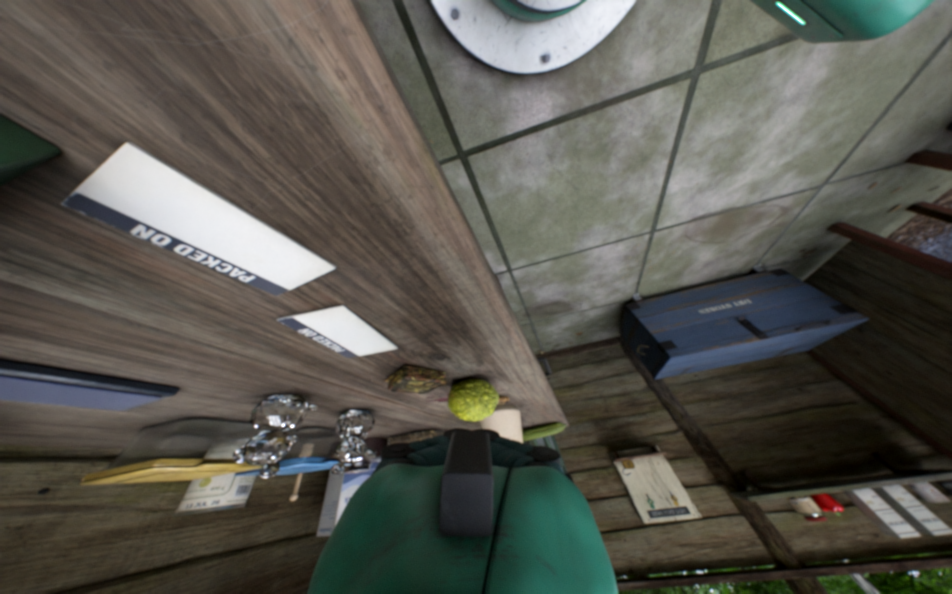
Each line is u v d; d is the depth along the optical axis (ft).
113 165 0.279
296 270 0.436
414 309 0.585
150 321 0.509
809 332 4.127
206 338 0.581
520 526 0.252
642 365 6.395
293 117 0.269
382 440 1.879
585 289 4.944
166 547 1.346
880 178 3.558
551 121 2.479
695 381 5.922
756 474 4.654
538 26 1.843
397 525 0.259
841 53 2.306
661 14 1.962
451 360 0.856
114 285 0.424
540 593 0.205
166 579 1.292
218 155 0.289
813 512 3.859
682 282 5.161
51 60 0.217
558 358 7.249
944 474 3.670
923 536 3.756
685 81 2.339
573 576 0.237
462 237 0.429
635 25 1.995
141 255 0.383
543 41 1.911
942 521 3.789
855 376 4.828
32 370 0.572
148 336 0.549
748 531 4.236
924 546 3.704
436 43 1.944
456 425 1.860
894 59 2.395
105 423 0.952
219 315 0.520
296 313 0.545
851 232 4.042
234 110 0.259
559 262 4.198
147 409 0.888
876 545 3.819
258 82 0.244
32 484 1.081
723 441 5.078
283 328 0.585
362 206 0.361
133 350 0.585
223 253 0.390
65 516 1.124
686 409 5.592
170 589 1.293
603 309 5.692
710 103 2.514
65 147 0.267
